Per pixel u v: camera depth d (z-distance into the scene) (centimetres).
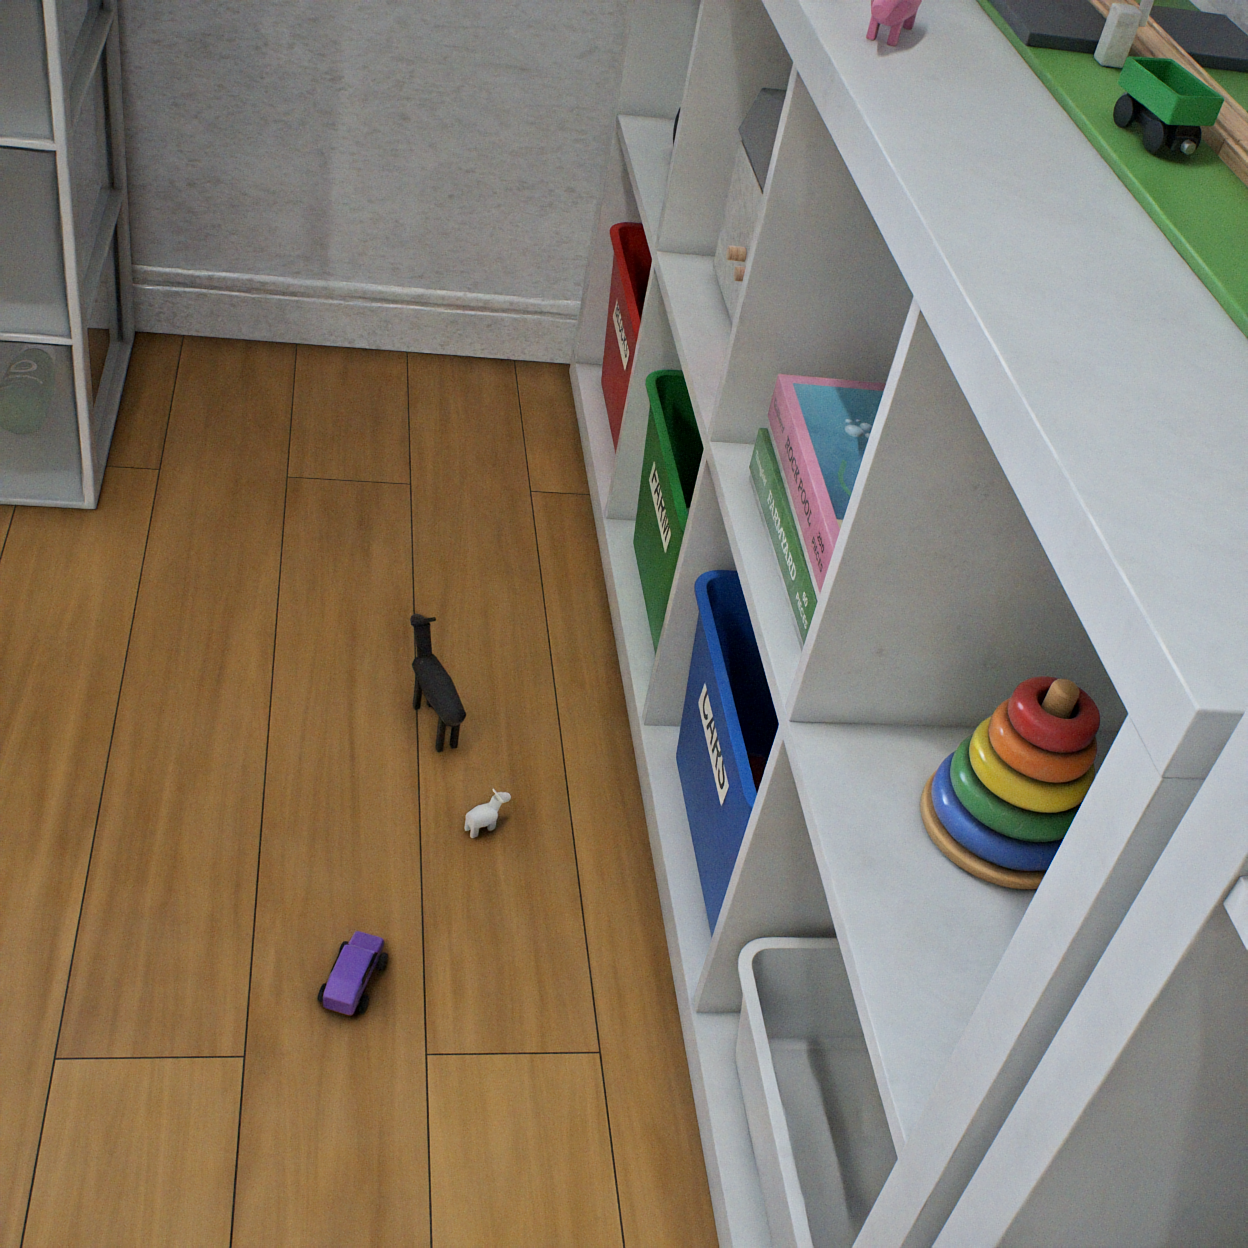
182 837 143.9
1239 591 64.9
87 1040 126.6
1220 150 100.5
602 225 198.3
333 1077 127.6
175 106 189.0
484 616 174.5
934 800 103.5
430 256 206.4
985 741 100.6
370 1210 119.4
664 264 160.7
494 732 160.8
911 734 111.6
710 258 163.4
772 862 121.0
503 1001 135.9
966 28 115.2
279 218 200.3
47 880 137.9
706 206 159.9
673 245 162.4
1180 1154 69.7
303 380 204.7
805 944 125.7
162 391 197.7
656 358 171.4
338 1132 123.9
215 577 172.2
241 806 147.9
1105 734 115.1
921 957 96.1
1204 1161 70.5
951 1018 92.9
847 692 109.3
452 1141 124.9
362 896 142.1
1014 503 99.5
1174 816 62.6
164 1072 125.5
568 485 196.2
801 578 116.7
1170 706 60.4
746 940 127.4
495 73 190.9
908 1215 84.5
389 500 187.9
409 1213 119.8
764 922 126.1
